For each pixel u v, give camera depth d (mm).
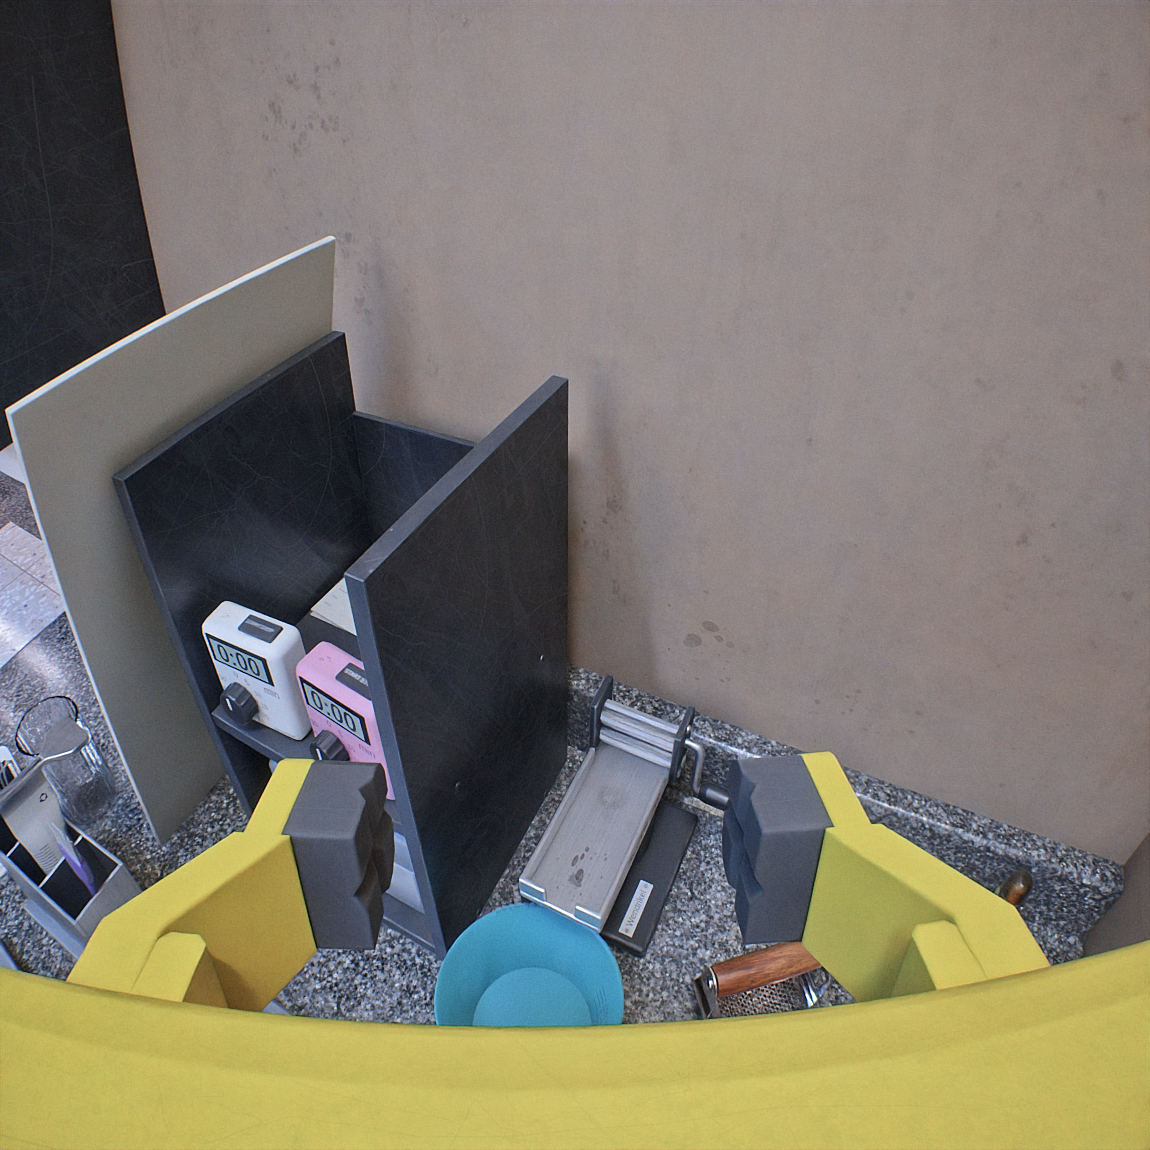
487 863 550
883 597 486
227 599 484
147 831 599
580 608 624
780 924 90
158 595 430
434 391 571
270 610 529
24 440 313
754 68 349
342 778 93
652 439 506
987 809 535
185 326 389
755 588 532
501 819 554
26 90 455
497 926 506
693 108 375
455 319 526
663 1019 502
